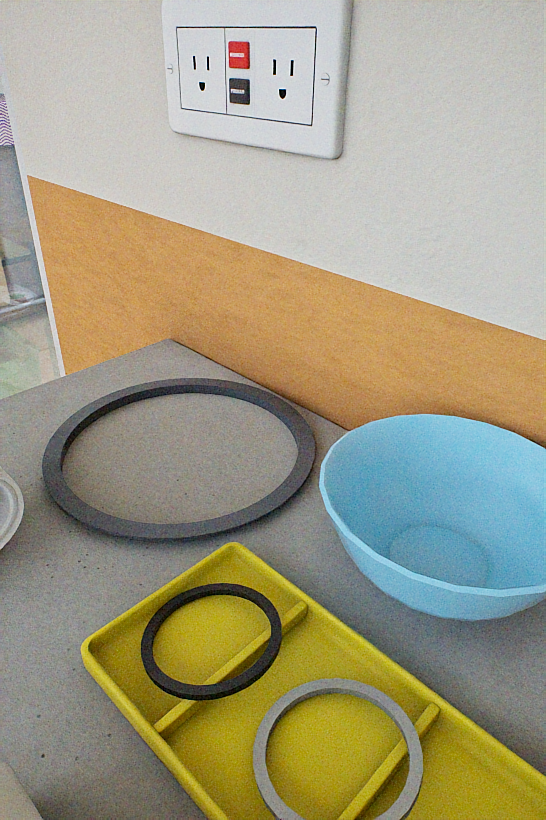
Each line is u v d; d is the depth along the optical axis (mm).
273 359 417
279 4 299
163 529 295
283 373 415
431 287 305
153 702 222
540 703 227
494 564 278
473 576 275
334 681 225
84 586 273
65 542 296
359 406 374
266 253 382
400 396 347
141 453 360
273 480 340
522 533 280
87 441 370
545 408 285
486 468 301
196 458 357
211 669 234
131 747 211
